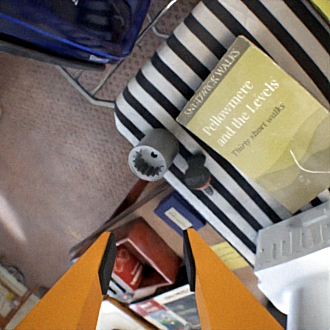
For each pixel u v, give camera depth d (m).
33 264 2.519
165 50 0.282
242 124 0.271
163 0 0.931
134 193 0.888
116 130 1.316
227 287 0.082
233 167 0.329
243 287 0.082
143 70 0.305
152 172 0.319
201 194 0.366
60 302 0.077
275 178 0.289
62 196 1.737
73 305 0.076
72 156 1.512
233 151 0.290
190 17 0.257
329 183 0.268
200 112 0.280
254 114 0.261
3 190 1.990
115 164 1.431
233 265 0.496
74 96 1.294
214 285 0.084
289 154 0.269
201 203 0.373
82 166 1.525
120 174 1.456
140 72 0.309
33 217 2.020
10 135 1.617
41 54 0.169
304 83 0.249
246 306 0.073
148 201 0.485
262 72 0.237
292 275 0.284
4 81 1.401
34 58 0.165
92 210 1.700
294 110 0.244
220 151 0.295
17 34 0.139
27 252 2.419
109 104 0.356
